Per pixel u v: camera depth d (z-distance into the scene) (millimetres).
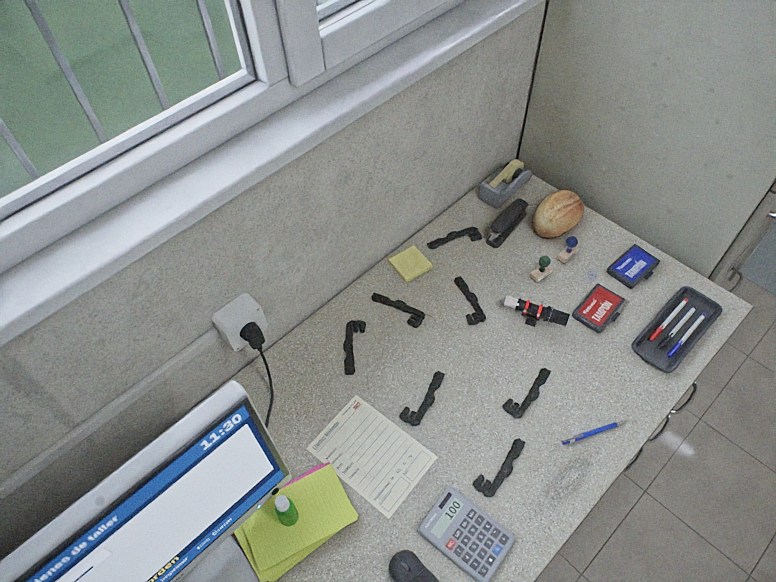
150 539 805
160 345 1043
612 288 1349
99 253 814
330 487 1075
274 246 1111
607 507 1782
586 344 1266
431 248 1431
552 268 1364
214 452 801
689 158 1255
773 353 2068
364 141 1121
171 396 1154
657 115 1250
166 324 1023
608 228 1454
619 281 1358
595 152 1429
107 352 960
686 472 1836
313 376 1242
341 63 1021
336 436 1163
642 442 1137
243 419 808
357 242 1315
